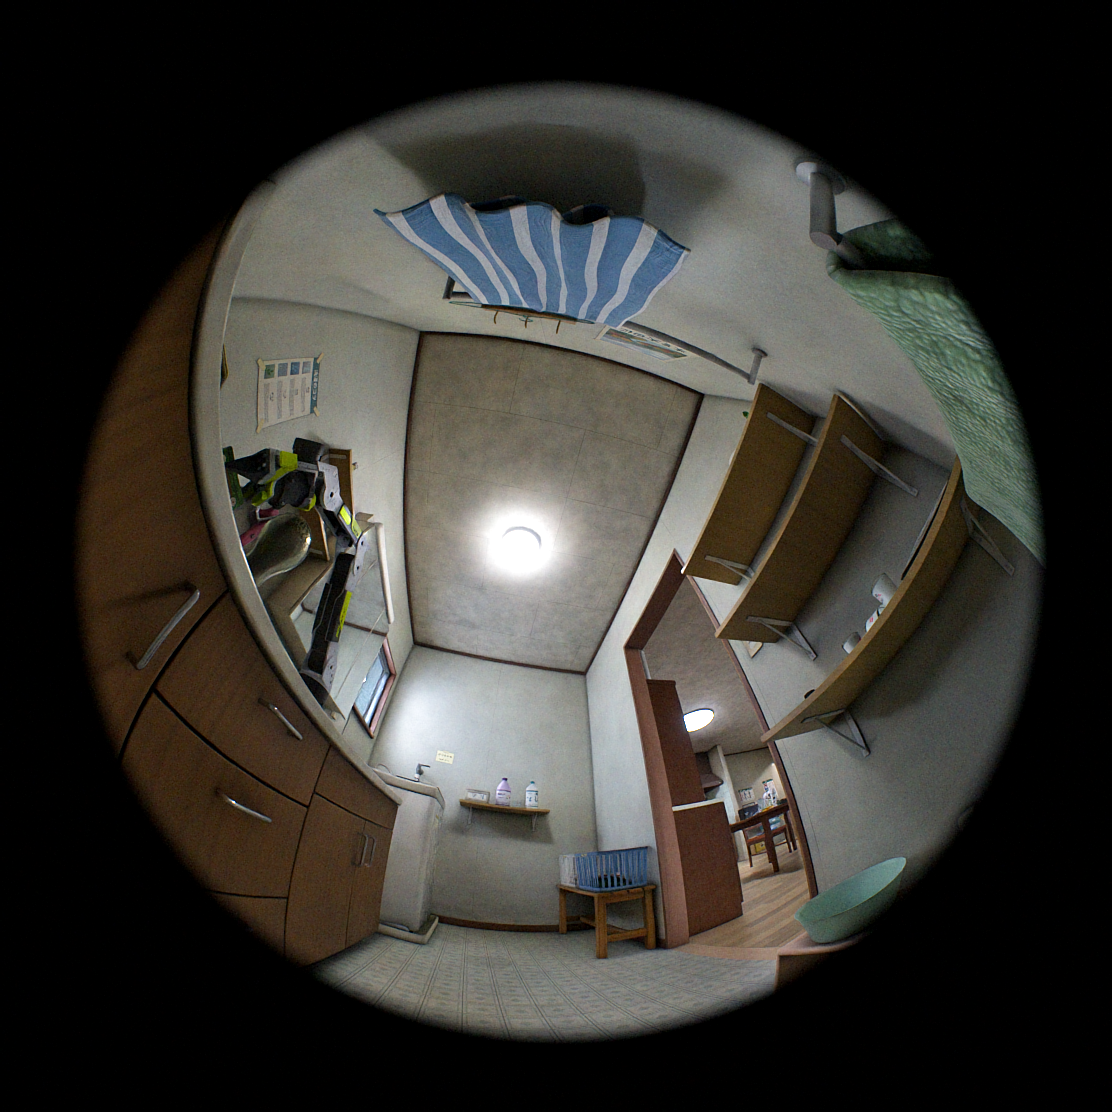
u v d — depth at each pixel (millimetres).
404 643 2371
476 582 2263
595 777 1922
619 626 2285
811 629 663
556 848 1414
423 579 2250
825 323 203
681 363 929
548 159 83
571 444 1711
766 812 1604
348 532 569
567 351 1385
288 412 622
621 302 316
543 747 2121
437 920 710
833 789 378
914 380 144
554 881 1186
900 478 389
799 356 361
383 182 80
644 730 1527
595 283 265
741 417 1135
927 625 287
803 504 535
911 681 294
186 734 98
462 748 1943
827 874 212
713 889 724
